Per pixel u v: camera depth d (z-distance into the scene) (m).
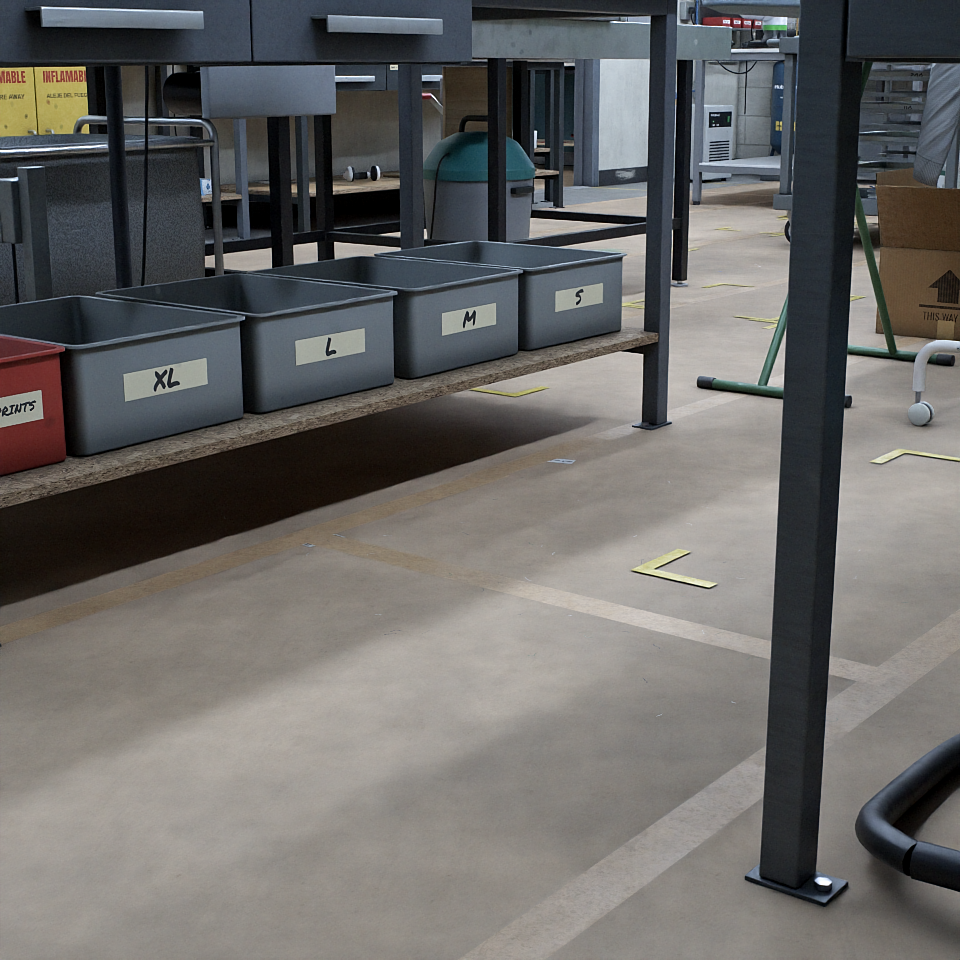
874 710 1.807
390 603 2.179
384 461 2.969
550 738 1.737
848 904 1.386
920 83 7.690
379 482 2.818
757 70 11.043
